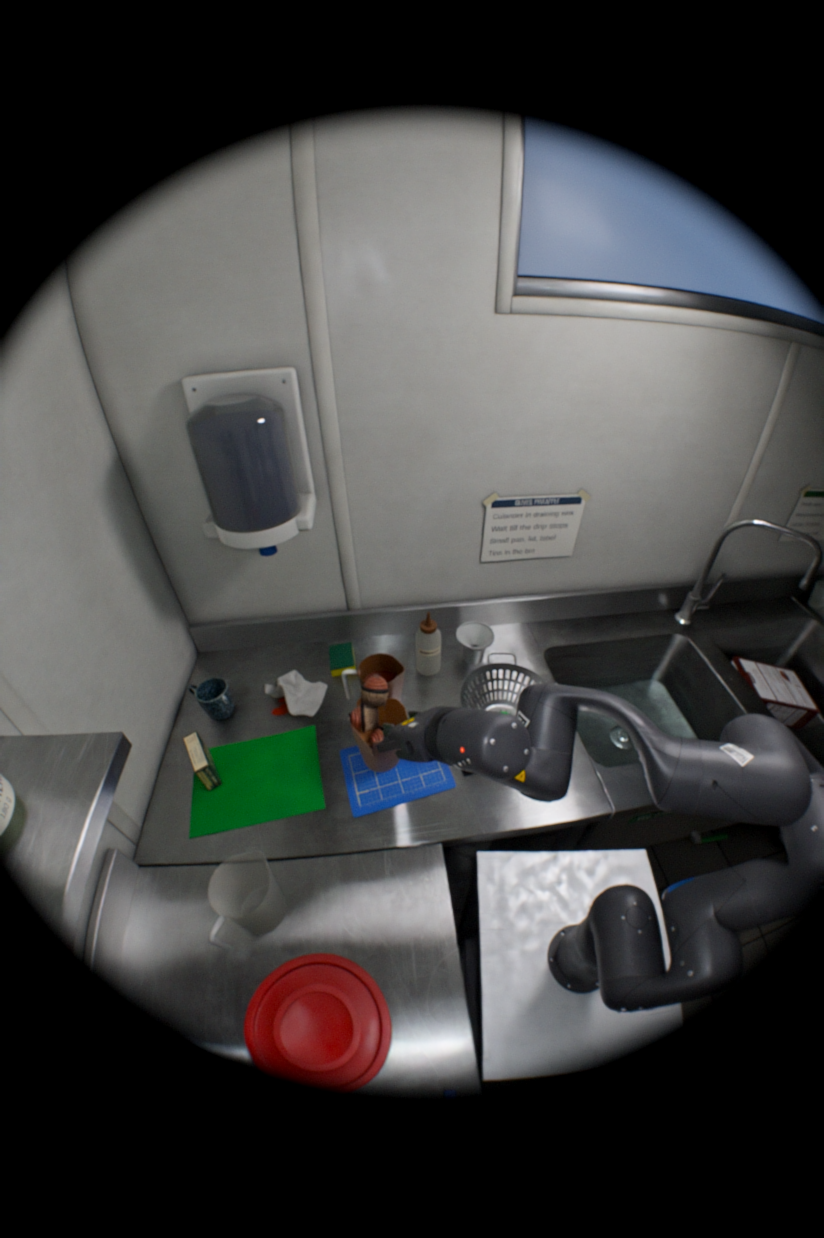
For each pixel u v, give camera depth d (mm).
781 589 1478
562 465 1101
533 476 1111
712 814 423
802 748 473
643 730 461
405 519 1142
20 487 622
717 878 496
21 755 413
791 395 1034
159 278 733
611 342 920
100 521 855
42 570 673
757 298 967
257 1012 495
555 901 823
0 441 569
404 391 942
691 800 424
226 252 728
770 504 1259
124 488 955
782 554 1403
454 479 1089
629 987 473
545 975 719
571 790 959
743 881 465
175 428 920
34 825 354
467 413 989
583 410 1016
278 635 1306
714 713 1229
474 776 991
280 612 1284
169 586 1160
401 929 746
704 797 418
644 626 1388
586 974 639
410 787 968
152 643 1042
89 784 395
